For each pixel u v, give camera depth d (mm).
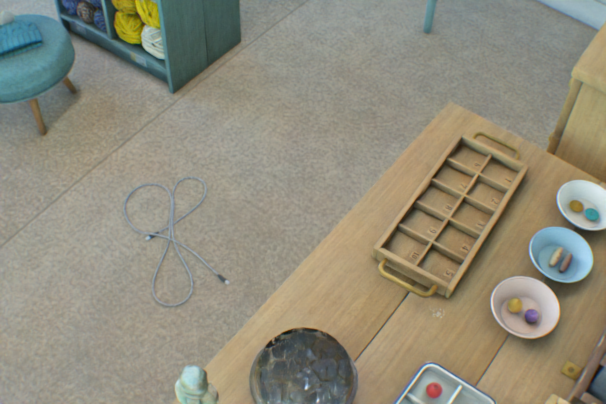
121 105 2393
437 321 986
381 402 910
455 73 2517
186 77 2438
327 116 2368
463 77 2504
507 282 998
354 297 1009
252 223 2091
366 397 915
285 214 2113
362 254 1055
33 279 1958
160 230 2060
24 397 1735
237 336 968
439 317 990
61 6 2548
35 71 2101
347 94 2435
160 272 1982
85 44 2600
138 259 2007
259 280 1971
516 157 1154
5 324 1865
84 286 1948
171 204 2124
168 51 2282
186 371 741
